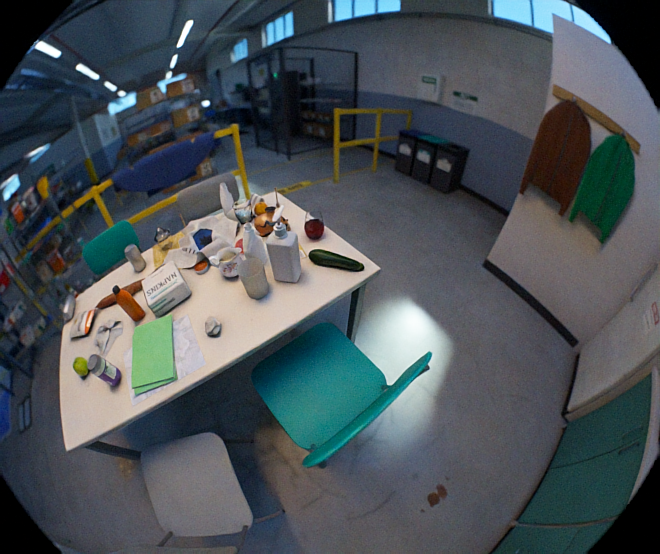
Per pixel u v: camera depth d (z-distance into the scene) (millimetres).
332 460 947
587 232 851
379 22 2038
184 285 687
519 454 785
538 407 954
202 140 1593
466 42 1437
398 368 1285
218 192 1305
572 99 472
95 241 907
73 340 560
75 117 2506
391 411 1114
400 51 2251
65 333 575
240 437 1014
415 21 1662
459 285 1711
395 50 2293
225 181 1290
